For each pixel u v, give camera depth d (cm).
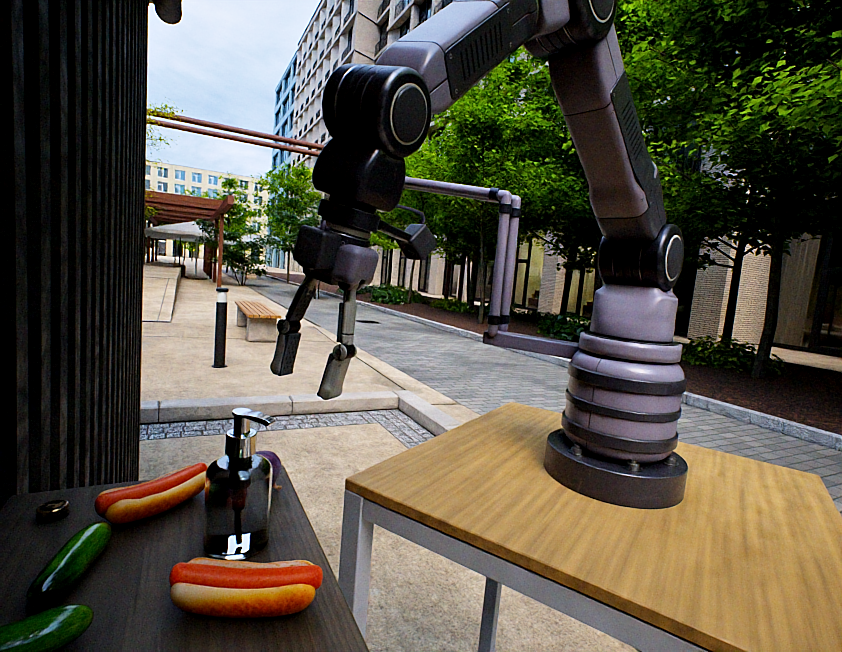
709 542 54.9
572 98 51.4
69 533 48.7
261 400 370.9
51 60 70.0
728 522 60.3
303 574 39.8
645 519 59.1
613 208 60.5
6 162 53.0
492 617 113.5
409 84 30.5
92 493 56.9
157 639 36.4
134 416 197.8
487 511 57.8
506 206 79.5
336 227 32.7
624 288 67.1
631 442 62.9
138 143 178.6
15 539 47.1
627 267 65.4
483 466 71.6
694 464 80.2
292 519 55.0
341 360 34.6
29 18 60.2
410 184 89.7
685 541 54.7
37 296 64.6
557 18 41.8
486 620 114.5
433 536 55.9
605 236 65.9
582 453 67.6
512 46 39.1
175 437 313.4
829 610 44.7
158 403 343.0
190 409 343.8
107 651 35.0
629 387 62.4
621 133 52.6
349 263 32.6
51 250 72.9
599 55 47.1
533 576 49.0
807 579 49.4
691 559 51.0
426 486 63.2
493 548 51.3
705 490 69.7
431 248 40.5
